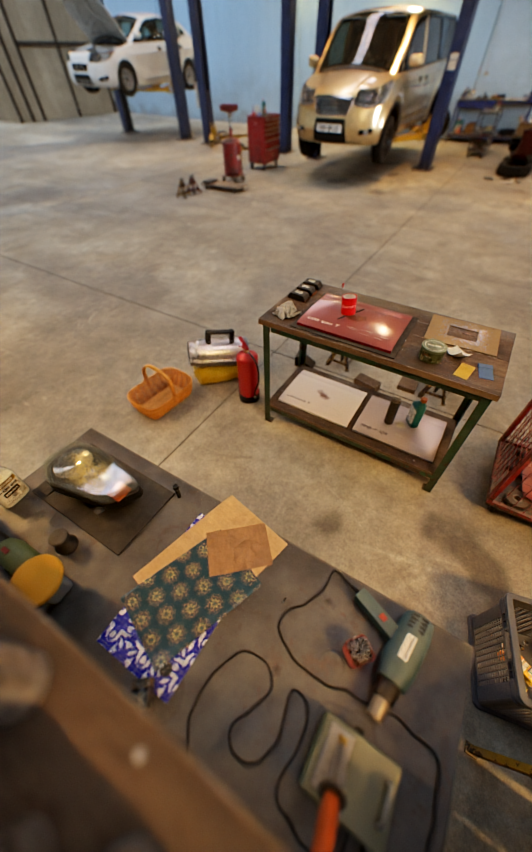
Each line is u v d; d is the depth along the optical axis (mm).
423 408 2123
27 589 858
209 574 987
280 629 892
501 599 1443
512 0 8316
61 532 1002
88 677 373
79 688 367
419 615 845
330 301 2004
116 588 969
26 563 900
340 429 2283
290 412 2394
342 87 6095
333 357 2984
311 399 2447
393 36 8540
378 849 598
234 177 7182
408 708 787
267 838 298
